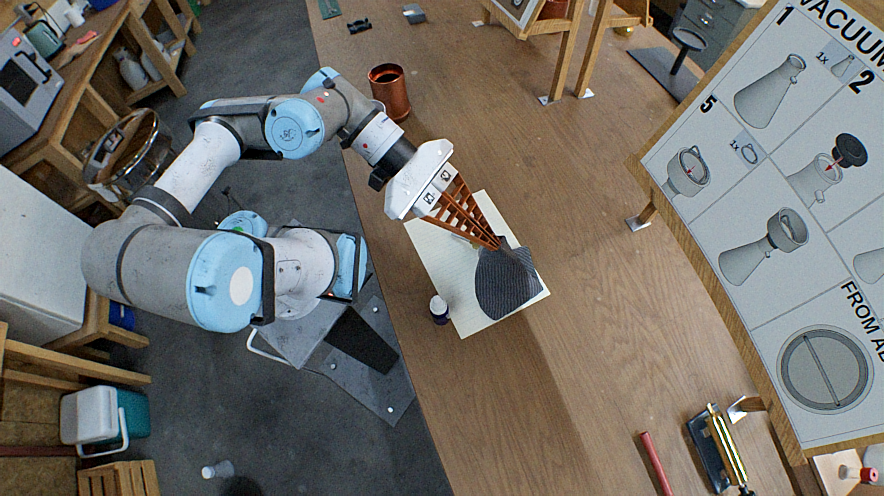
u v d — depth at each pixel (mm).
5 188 757
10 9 1075
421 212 470
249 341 581
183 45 2362
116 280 212
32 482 847
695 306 555
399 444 1253
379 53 899
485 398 514
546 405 504
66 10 1394
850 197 214
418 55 884
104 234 222
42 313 855
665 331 540
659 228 627
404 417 1298
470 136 740
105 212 1587
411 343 556
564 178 684
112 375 1128
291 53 2410
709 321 541
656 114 766
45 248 903
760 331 310
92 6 1580
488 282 576
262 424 1286
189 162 301
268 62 2384
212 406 1315
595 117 760
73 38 1374
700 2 1700
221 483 1167
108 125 1400
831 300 238
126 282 210
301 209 1739
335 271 427
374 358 1124
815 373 252
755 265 312
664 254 603
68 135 1537
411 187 457
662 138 396
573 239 624
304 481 1186
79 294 1029
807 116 236
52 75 996
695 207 372
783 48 239
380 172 504
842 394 225
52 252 934
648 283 580
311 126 326
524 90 804
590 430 482
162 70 2054
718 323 537
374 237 642
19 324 830
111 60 2040
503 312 559
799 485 389
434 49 894
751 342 311
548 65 850
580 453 468
